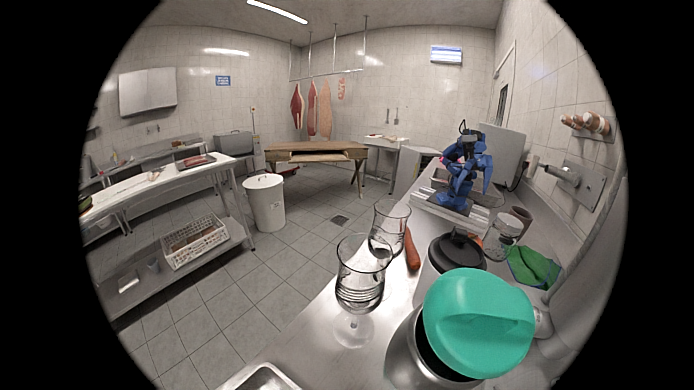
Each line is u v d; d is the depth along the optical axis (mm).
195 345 600
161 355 418
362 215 2173
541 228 454
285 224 1887
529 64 630
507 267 318
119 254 880
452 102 2303
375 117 3104
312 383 143
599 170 191
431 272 194
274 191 1566
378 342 201
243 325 833
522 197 685
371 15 1923
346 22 2191
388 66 2586
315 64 3296
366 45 2597
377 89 2865
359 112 3235
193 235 1176
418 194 591
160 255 932
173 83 1411
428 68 2272
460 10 1319
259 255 1419
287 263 1380
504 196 740
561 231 329
